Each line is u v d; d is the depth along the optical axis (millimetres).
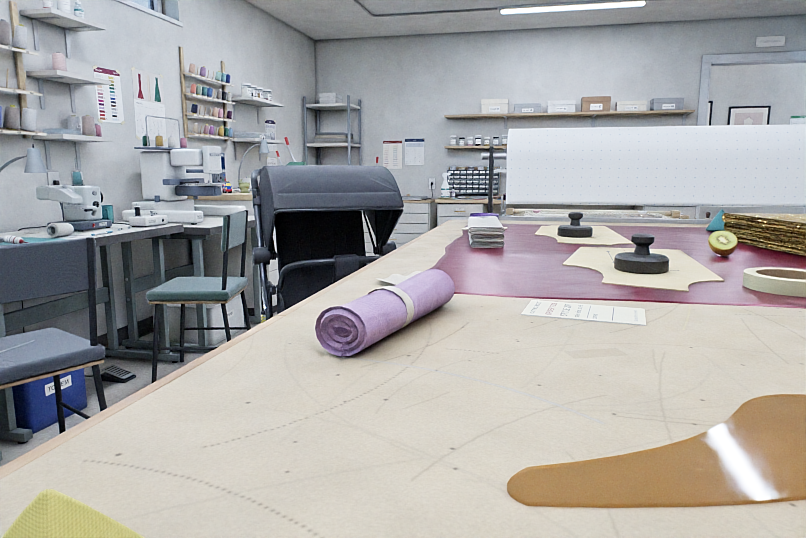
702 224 1591
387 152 6327
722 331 538
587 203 1689
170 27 3877
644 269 820
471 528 243
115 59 3392
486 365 445
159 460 300
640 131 1658
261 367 440
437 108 6134
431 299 571
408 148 6268
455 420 347
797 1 4858
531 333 532
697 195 1620
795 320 578
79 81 2992
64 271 1766
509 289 723
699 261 946
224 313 2759
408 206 5912
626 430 334
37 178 2896
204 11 4256
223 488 273
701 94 5546
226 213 3765
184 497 266
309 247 2120
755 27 5372
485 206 5862
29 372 1717
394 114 6246
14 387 2297
